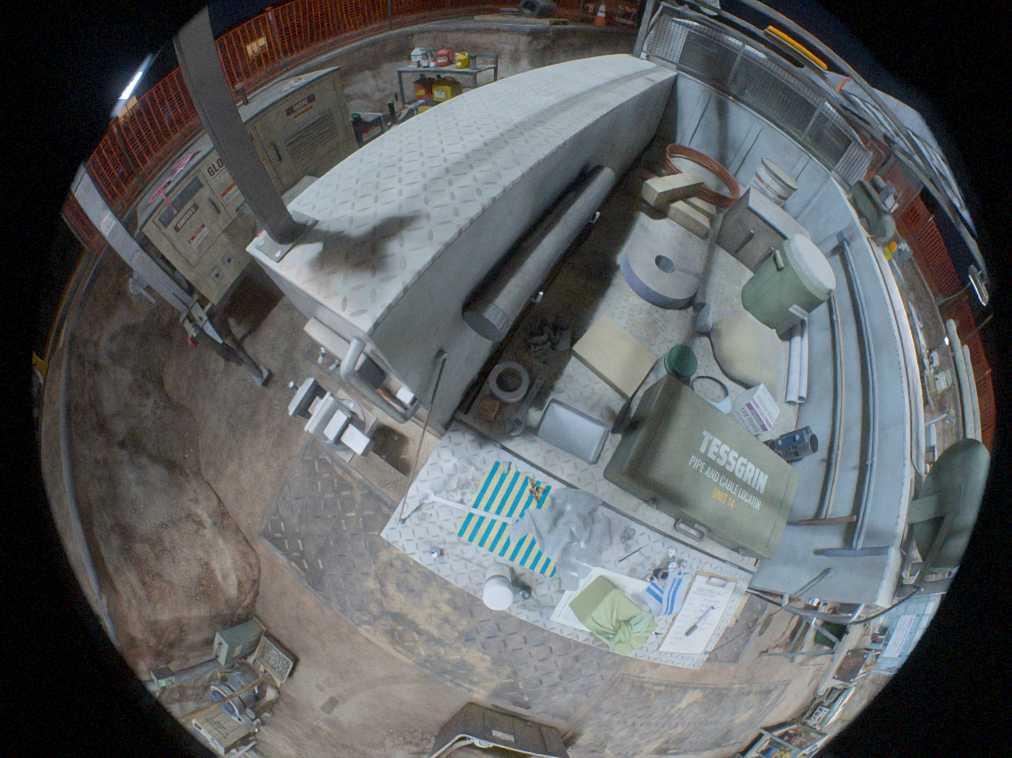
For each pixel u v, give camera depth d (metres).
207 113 0.122
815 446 0.752
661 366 0.950
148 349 1.550
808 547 0.582
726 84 0.973
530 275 0.593
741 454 0.766
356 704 1.012
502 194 0.451
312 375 1.809
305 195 0.440
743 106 1.087
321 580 1.360
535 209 0.616
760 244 1.097
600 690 1.183
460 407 0.927
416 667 1.210
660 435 0.775
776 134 1.050
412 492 0.837
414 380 0.546
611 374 0.952
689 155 1.561
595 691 1.183
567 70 0.777
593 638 0.697
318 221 0.408
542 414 0.905
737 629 1.295
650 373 1.004
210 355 1.799
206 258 1.167
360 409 0.872
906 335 0.491
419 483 0.847
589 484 0.872
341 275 0.372
